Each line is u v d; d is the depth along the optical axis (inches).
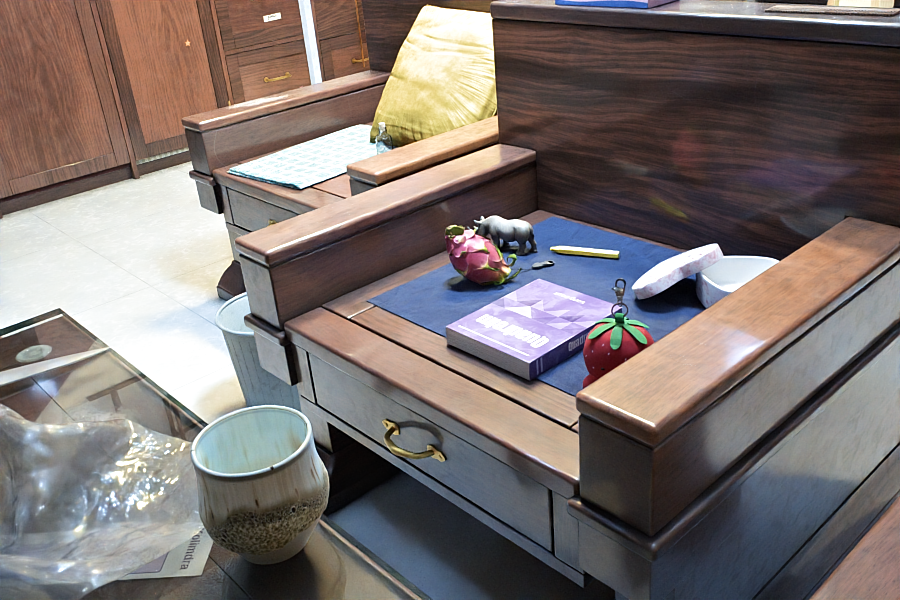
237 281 90.57
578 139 60.98
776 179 50.69
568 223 63.32
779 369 38.35
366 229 55.79
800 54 46.96
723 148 52.58
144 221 118.22
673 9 52.44
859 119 45.85
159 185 132.73
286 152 85.70
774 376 38.19
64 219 121.90
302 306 53.83
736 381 35.40
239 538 22.77
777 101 48.91
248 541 22.78
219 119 83.11
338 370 50.25
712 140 52.95
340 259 54.86
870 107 45.20
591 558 37.73
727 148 52.38
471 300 53.24
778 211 51.34
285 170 80.42
